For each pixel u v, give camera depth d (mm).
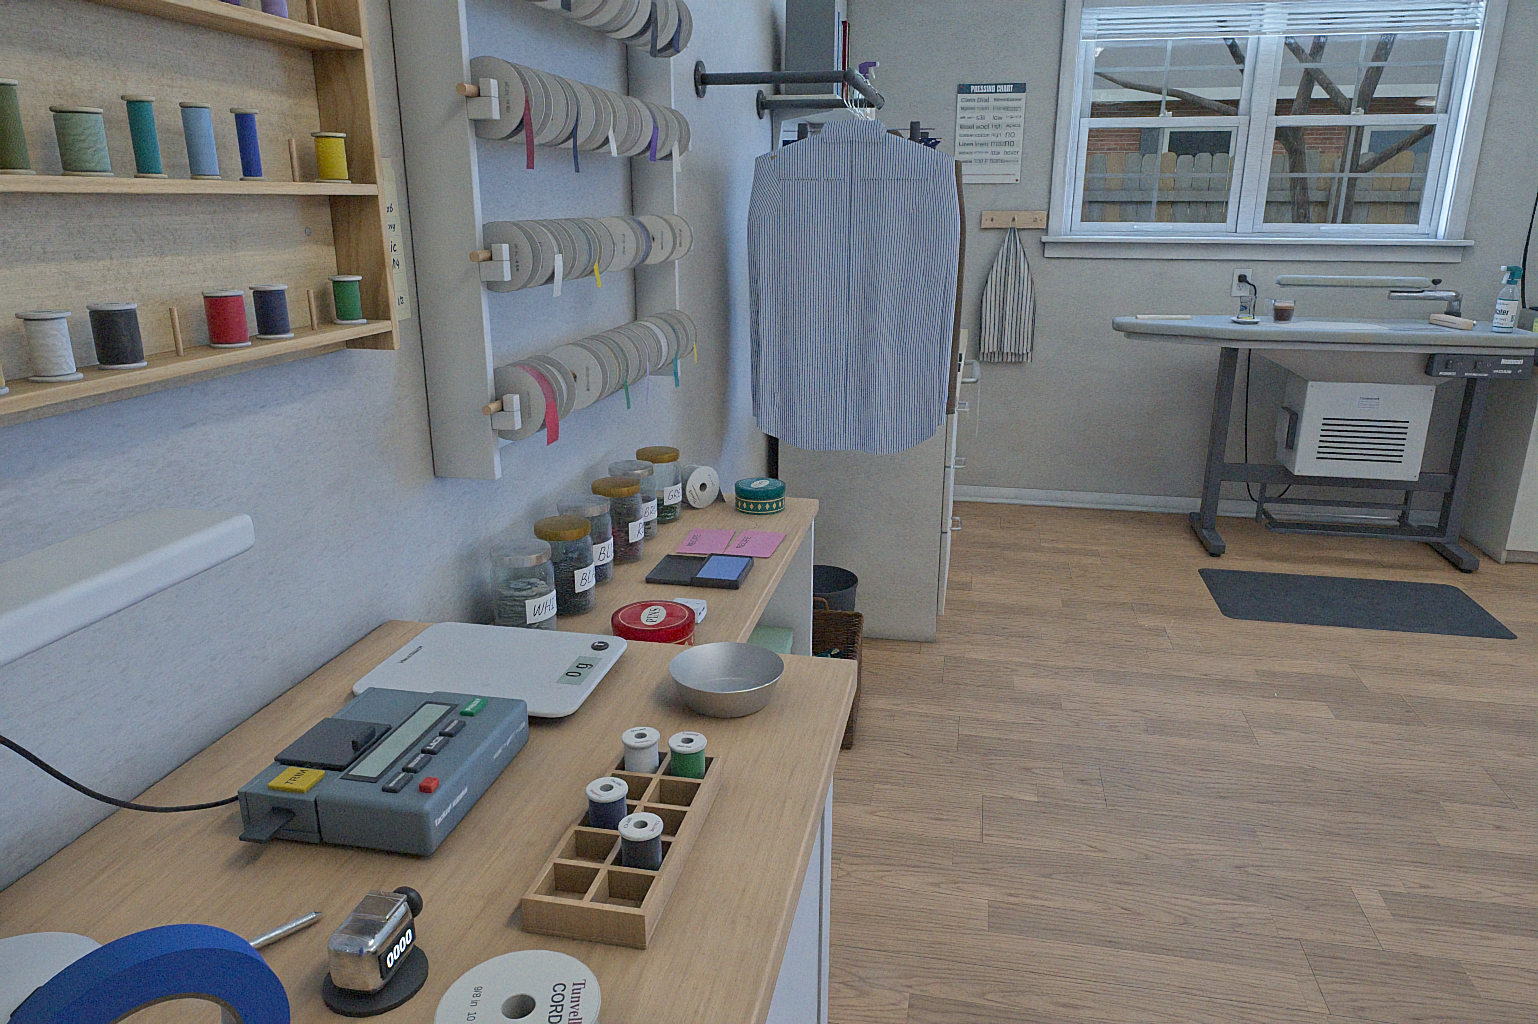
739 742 888
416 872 716
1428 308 4218
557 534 1371
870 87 2492
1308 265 4261
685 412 2285
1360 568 3940
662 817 749
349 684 992
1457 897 2079
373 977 588
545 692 938
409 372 1165
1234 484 4569
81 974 451
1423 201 4179
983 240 4487
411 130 1117
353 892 695
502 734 826
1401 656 3179
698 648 997
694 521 1831
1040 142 4330
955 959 1905
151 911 676
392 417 1137
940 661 3136
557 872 687
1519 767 2557
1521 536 3933
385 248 996
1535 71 3917
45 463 715
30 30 675
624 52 1777
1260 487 4216
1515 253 4101
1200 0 4066
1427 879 2134
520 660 1003
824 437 2475
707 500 1911
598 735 899
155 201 785
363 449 1086
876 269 2340
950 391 2645
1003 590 3708
